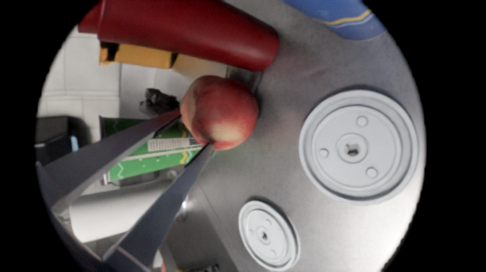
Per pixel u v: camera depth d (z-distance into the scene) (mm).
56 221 71
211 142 173
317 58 146
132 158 198
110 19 88
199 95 159
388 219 112
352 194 131
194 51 138
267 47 165
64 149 419
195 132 174
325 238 153
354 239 132
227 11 128
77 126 492
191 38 123
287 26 164
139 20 97
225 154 267
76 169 88
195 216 376
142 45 119
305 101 160
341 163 134
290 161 179
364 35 104
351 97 124
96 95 471
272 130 193
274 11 173
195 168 138
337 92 136
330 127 139
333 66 136
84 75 417
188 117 187
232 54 153
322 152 145
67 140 418
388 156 107
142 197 366
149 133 127
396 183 105
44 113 402
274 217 196
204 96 156
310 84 154
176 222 484
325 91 144
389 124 105
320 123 145
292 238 174
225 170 271
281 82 178
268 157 201
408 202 100
